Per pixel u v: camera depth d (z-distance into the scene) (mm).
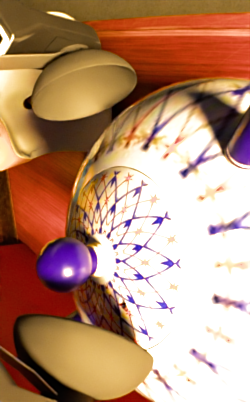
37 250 448
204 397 100
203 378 96
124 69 124
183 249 92
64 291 96
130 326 104
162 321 97
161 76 279
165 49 275
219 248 88
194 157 96
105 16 1212
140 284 98
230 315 88
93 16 1266
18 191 489
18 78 372
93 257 103
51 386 83
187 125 102
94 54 109
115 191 108
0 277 379
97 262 103
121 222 103
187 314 93
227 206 89
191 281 91
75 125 362
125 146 114
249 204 87
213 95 106
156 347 101
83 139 353
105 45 333
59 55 118
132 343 81
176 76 267
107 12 1203
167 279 94
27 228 469
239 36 226
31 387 243
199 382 98
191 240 91
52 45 119
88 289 116
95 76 134
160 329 98
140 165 106
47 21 106
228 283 87
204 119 100
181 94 113
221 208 89
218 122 98
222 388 96
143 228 98
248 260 86
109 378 80
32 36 105
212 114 100
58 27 109
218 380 95
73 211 134
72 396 81
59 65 108
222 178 91
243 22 223
